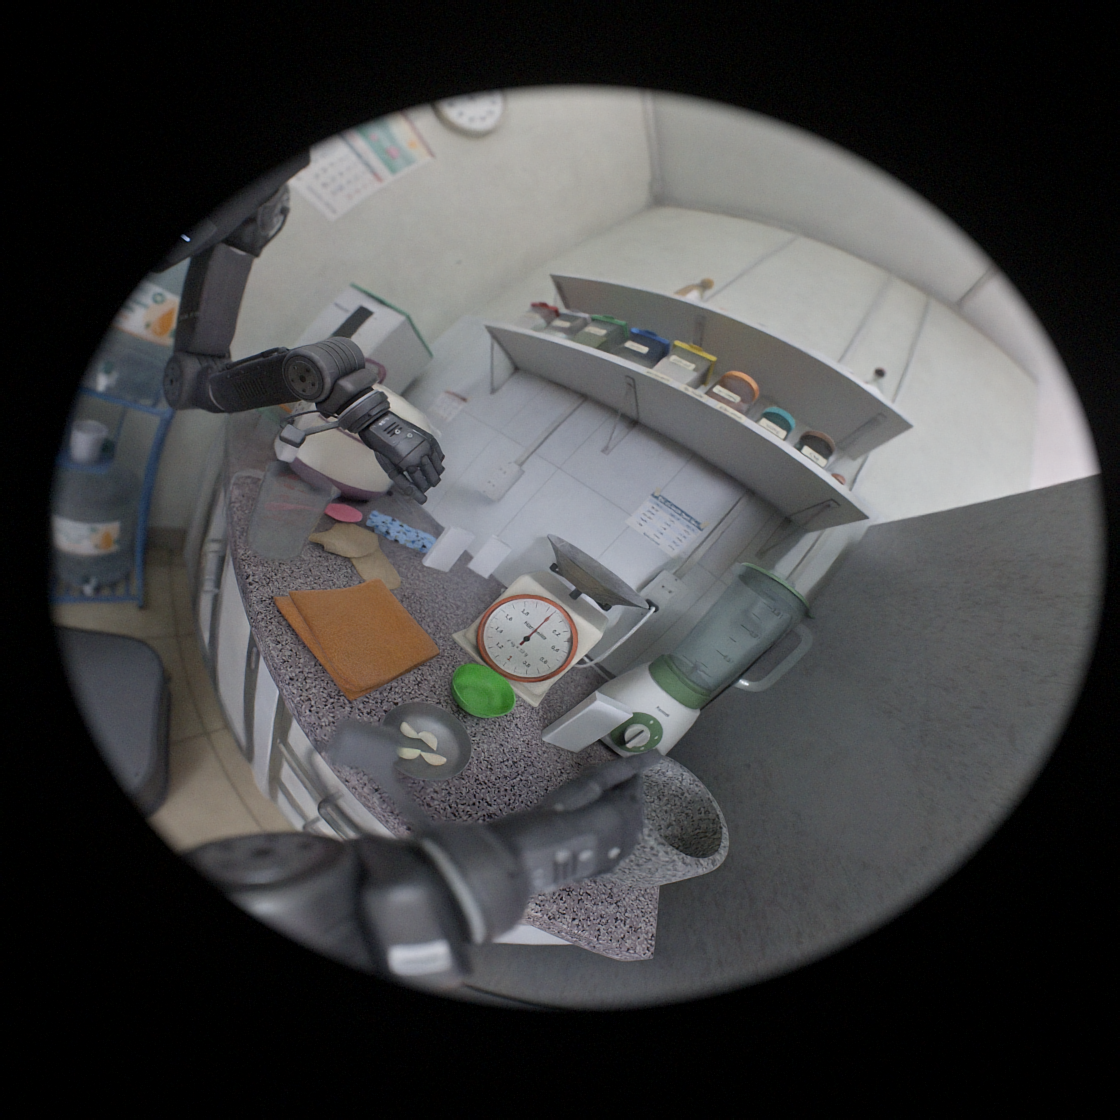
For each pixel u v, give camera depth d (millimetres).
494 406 786
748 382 447
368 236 373
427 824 66
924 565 251
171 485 417
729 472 585
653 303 490
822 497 392
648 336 501
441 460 322
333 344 168
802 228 507
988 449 350
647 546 640
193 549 474
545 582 440
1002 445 321
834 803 136
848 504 347
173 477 413
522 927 99
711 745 399
